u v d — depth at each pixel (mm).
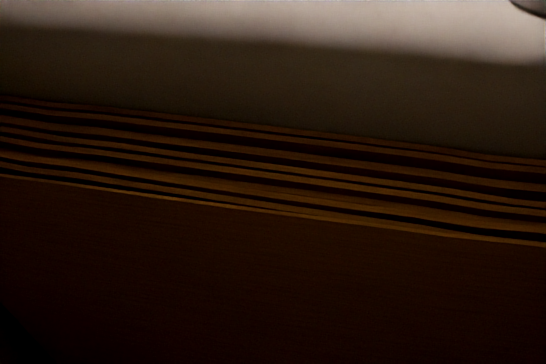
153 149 247
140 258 271
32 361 427
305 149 243
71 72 249
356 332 280
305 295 265
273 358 317
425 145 237
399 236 222
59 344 369
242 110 245
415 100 224
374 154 238
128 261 275
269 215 228
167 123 251
